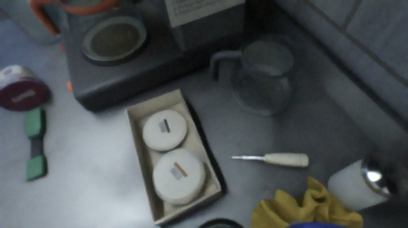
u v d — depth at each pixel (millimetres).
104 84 431
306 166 397
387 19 344
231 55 413
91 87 425
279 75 387
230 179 400
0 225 355
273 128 456
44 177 397
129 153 423
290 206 356
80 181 394
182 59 480
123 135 443
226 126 457
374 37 374
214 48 506
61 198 378
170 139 416
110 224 358
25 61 547
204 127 455
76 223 358
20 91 441
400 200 384
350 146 437
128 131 448
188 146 430
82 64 456
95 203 375
